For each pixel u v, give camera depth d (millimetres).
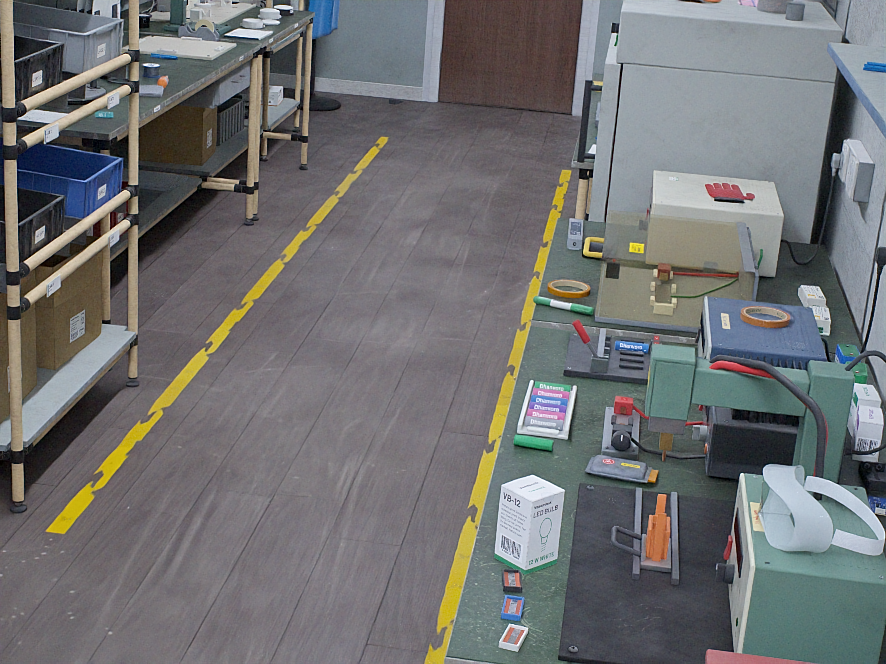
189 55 5763
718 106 3863
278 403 4603
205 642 3312
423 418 4573
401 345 5156
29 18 4253
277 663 3253
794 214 3925
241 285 5641
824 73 3801
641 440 2608
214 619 3404
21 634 3290
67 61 3984
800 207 3917
